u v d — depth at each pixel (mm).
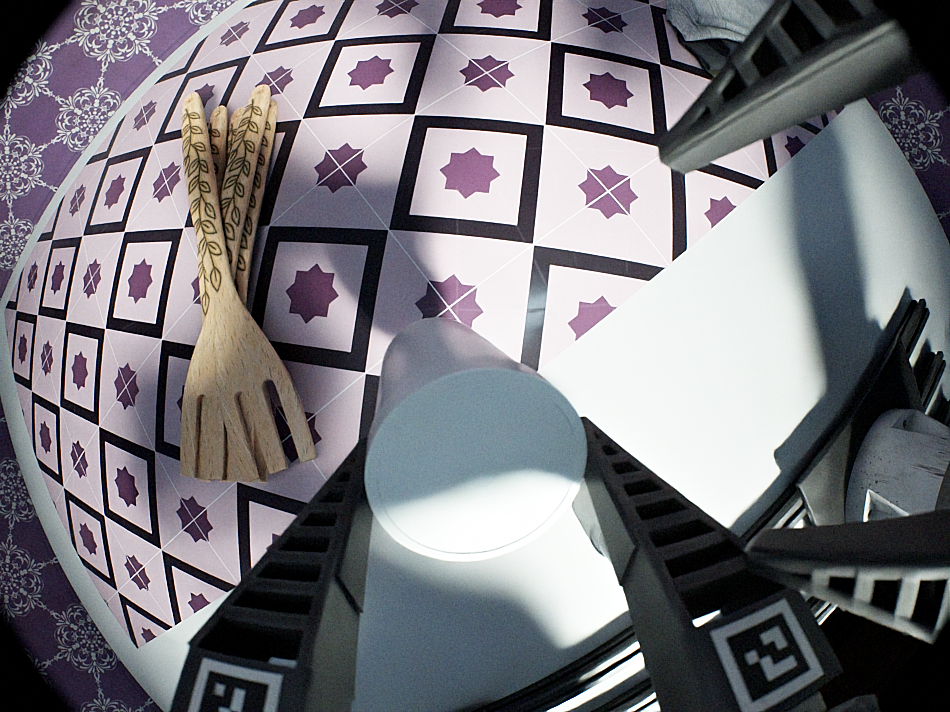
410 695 231
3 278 266
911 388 195
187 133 199
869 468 179
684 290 236
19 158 193
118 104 270
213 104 260
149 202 259
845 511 195
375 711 232
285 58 259
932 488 122
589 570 231
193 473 197
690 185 237
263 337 211
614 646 219
